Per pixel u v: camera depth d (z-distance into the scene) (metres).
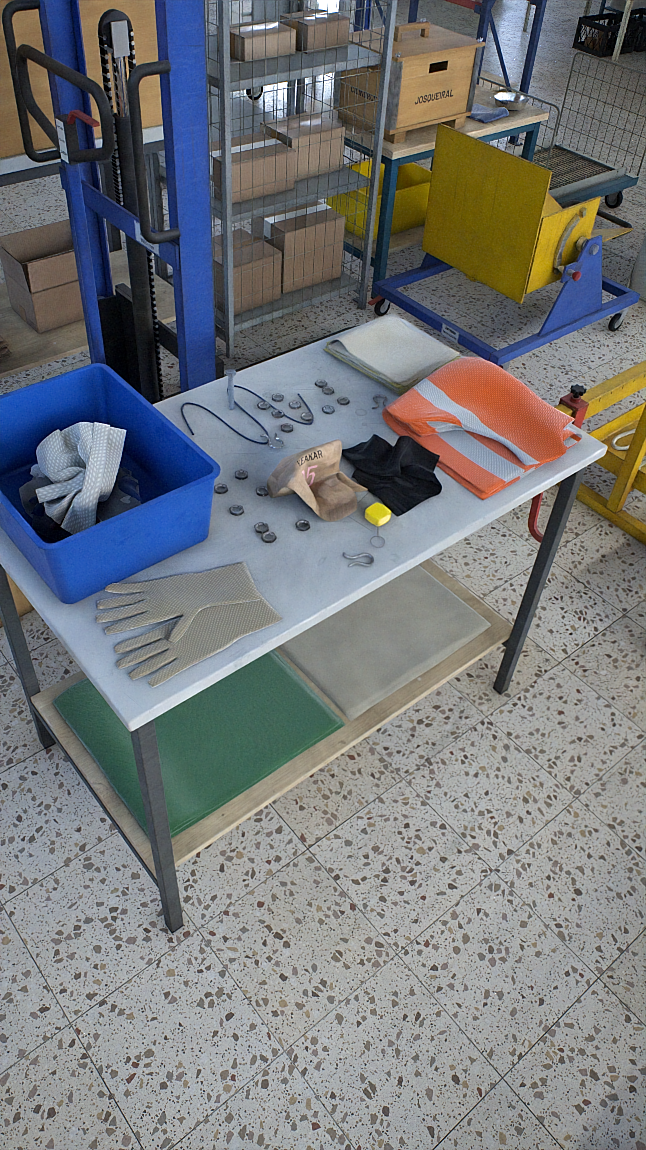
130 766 1.796
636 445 2.597
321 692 1.992
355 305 3.722
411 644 2.102
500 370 1.770
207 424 1.693
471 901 1.888
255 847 1.949
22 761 2.071
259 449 1.646
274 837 1.969
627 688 2.328
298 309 3.485
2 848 1.914
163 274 3.507
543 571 1.953
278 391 1.786
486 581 2.585
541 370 3.435
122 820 1.740
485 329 3.639
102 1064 1.623
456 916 1.862
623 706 2.285
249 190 3.083
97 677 1.249
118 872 1.890
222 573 1.403
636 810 2.068
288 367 1.852
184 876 1.892
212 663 1.279
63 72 1.851
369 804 2.041
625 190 4.823
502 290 3.261
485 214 3.163
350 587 1.403
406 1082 1.630
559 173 4.480
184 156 1.883
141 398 1.485
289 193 3.171
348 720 1.942
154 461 1.525
